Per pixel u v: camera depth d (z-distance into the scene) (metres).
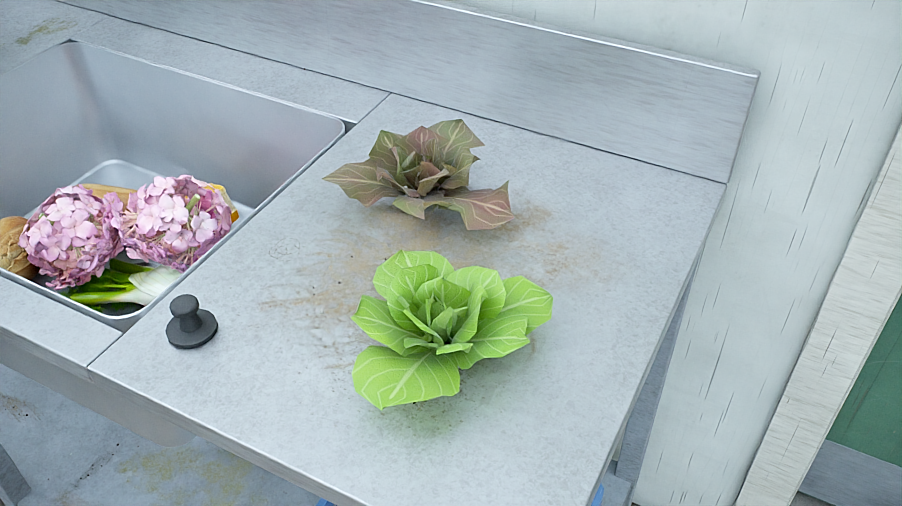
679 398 1.397
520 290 0.846
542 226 0.982
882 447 1.476
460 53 1.115
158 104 1.351
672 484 1.554
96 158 1.492
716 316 1.245
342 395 0.791
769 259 1.135
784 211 1.077
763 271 1.152
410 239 0.966
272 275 0.920
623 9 1.012
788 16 0.922
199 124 1.331
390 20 1.138
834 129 0.977
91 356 0.831
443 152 1.031
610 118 1.064
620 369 0.813
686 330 1.292
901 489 1.515
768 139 1.026
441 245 0.957
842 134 0.976
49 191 1.420
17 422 1.572
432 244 0.959
